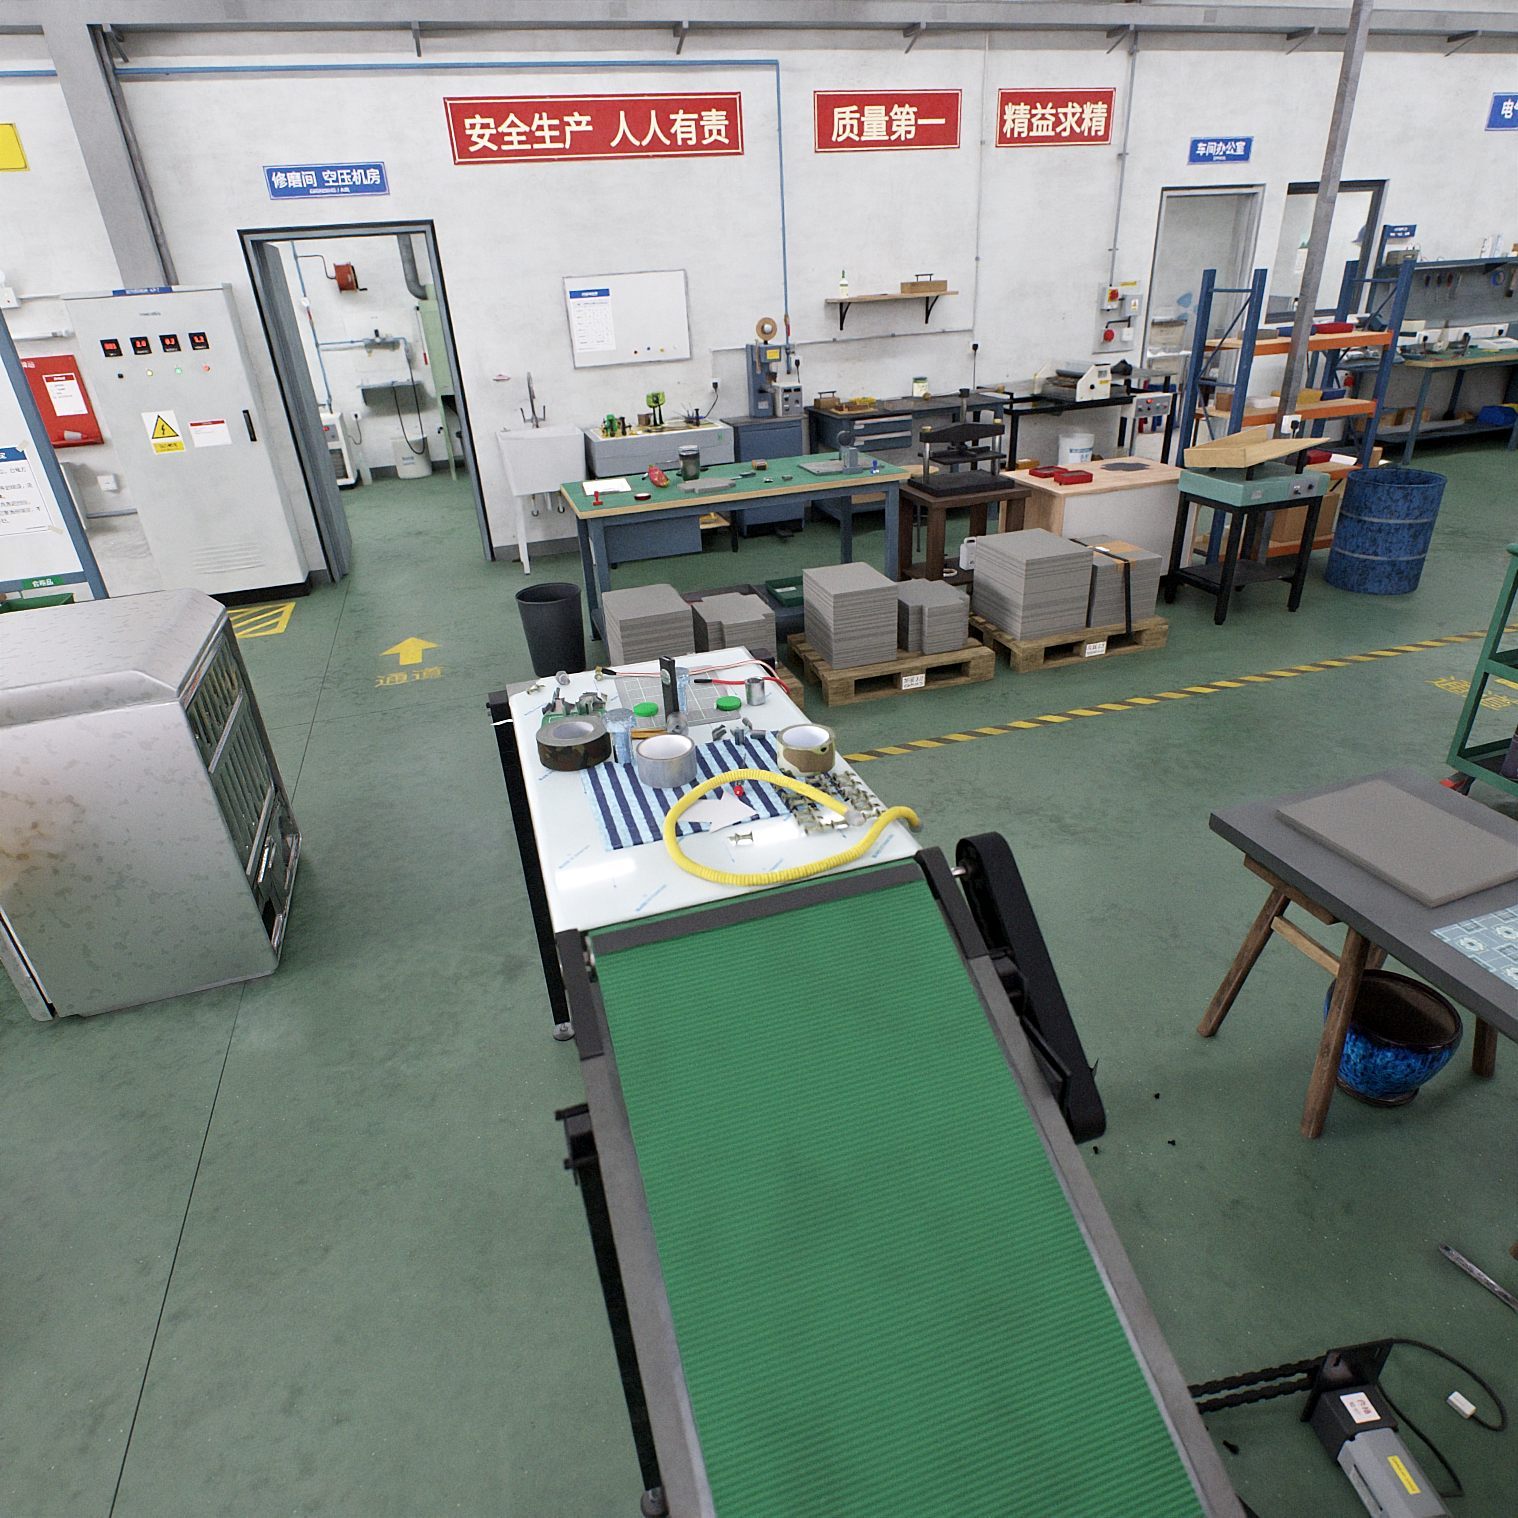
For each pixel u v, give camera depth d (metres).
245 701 2.958
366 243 8.928
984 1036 1.194
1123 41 6.347
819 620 4.261
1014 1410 0.965
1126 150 6.671
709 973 1.210
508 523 6.531
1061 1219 1.077
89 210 5.144
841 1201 1.067
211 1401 1.675
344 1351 1.744
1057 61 6.281
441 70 5.338
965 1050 1.182
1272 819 2.034
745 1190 1.064
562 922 1.299
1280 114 6.885
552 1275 1.858
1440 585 5.122
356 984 2.670
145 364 5.284
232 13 4.798
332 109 5.269
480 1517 1.495
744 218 6.137
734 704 1.886
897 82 6.054
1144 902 2.805
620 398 6.394
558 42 5.442
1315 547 5.484
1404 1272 1.764
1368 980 2.189
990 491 4.774
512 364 6.107
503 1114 2.225
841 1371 0.972
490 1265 1.883
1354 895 1.786
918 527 6.174
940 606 4.192
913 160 6.286
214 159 5.210
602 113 5.651
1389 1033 2.194
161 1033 2.532
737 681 2.006
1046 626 4.383
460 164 5.553
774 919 1.262
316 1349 1.750
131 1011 2.618
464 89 5.408
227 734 2.689
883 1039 1.180
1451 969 1.593
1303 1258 1.801
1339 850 1.903
